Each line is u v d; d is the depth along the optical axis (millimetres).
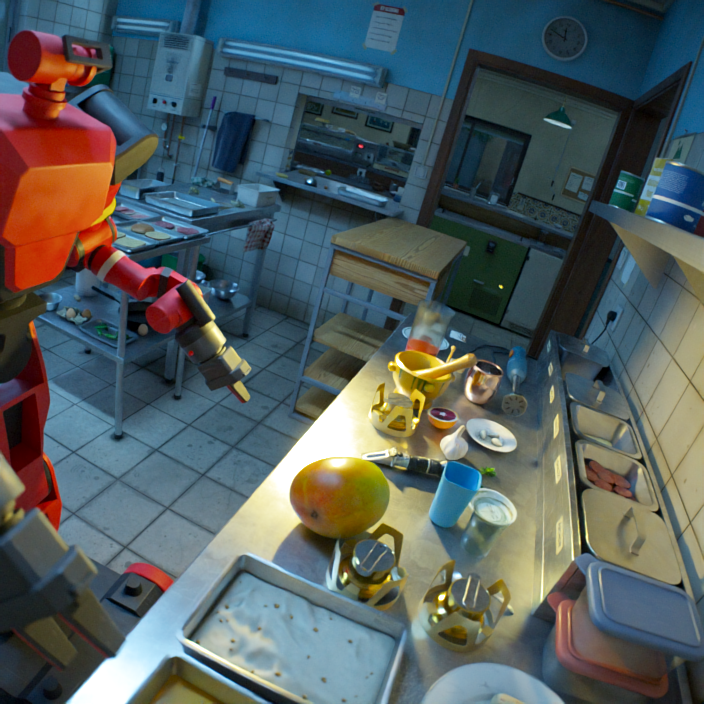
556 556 685
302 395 2813
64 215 657
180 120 3515
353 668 519
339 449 936
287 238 3562
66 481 1757
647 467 902
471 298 4921
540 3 2497
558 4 2465
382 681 512
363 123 8312
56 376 2320
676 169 775
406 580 624
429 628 604
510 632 636
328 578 647
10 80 663
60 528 1560
